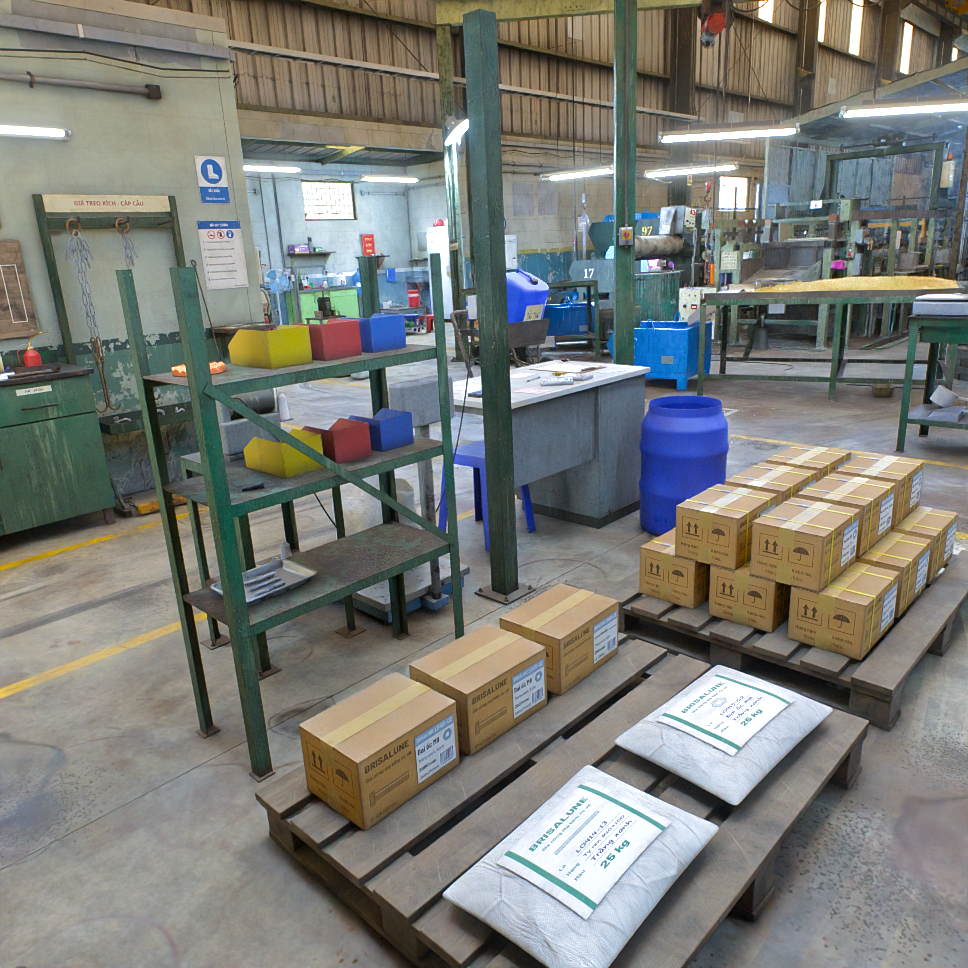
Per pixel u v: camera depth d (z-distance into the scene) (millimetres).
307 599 2136
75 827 1958
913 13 24479
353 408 7129
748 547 2529
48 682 2655
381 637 2848
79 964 1572
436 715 1803
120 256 4517
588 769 1750
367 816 1689
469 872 1475
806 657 2295
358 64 9524
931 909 1598
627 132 6498
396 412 2447
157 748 2261
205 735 2303
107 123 4345
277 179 13511
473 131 2634
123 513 4353
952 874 1681
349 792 1694
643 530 3766
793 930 1566
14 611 3225
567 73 13555
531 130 13171
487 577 3320
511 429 2961
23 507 3894
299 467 2134
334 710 1832
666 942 1389
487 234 2705
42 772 2180
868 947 1520
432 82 10667
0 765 2220
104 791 2087
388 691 1901
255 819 1954
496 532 3057
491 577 3145
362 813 1680
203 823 1949
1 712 2488
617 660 2332
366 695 1888
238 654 1994
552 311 10203
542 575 3312
